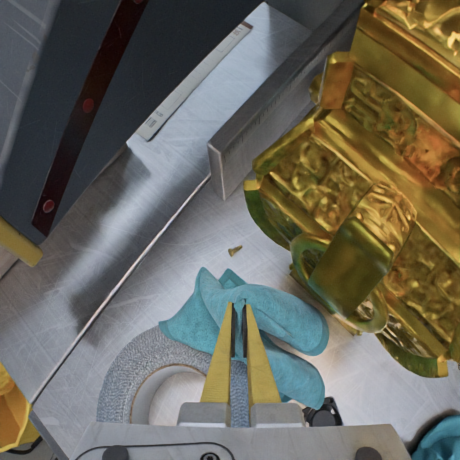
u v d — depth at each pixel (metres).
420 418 0.304
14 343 0.342
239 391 0.271
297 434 0.081
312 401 0.282
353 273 0.134
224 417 0.095
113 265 0.354
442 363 0.169
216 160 0.304
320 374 0.294
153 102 0.276
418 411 0.306
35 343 0.340
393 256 0.116
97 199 0.373
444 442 0.276
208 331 0.268
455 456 0.258
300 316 0.218
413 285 0.155
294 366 0.251
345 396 0.313
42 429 0.324
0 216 0.217
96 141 0.251
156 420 0.318
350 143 0.146
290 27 0.419
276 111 0.329
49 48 0.176
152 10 0.215
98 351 0.335
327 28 0.321
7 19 0.177
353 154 0.147
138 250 0.356
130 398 0.274
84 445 0.076
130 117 0.266
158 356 0.280
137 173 0.377
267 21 0.423
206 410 0.098
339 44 0.350
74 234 0.365
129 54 0.225
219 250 0.351
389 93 0.116
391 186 0.135
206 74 0.404
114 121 0.254
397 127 0.123
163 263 0.352
